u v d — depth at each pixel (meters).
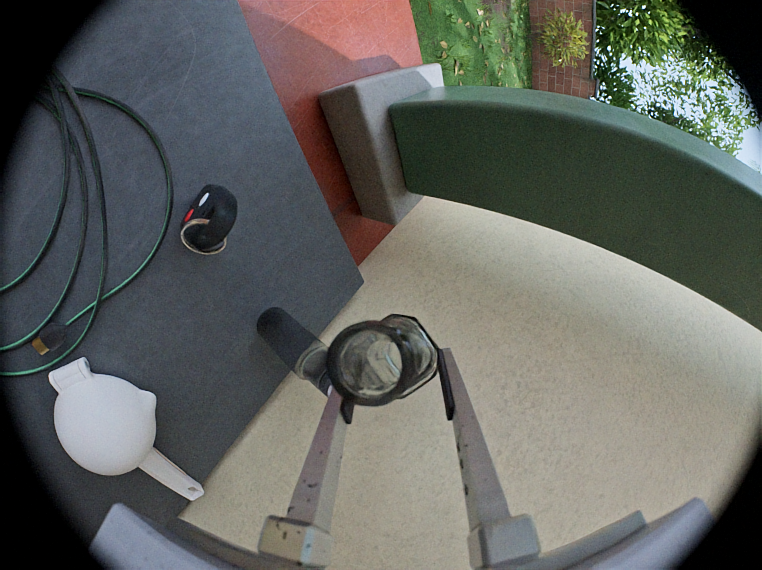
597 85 3.045
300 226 0.196
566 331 0.216
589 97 3.443
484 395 0.203
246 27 0.081
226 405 0.183
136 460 0.073
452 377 0.085
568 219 0.164
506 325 0.241
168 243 0.110
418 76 0.202
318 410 0.229
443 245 0.337
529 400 0.187
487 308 0.260
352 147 0.216
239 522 0.148
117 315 0.088
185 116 0.087
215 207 0.083
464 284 0.288
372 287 0.319
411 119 0.185
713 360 0.111
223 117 0.107
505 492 0.141
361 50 0.191
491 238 0.325
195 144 0.101
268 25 0.110
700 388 0.107
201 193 0.109
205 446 0.167
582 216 0.152
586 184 0.132
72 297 0.059
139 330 0.104
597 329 0.204
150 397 0.107
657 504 0.069
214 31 0.068
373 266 0.343
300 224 0.195
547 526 0.107
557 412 0.170
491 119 0.145
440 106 0.160
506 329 0.238
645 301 0.197
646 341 0.171
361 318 0.292
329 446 0.060
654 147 0.076
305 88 0.172
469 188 0.210
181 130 0.089
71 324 0.056
